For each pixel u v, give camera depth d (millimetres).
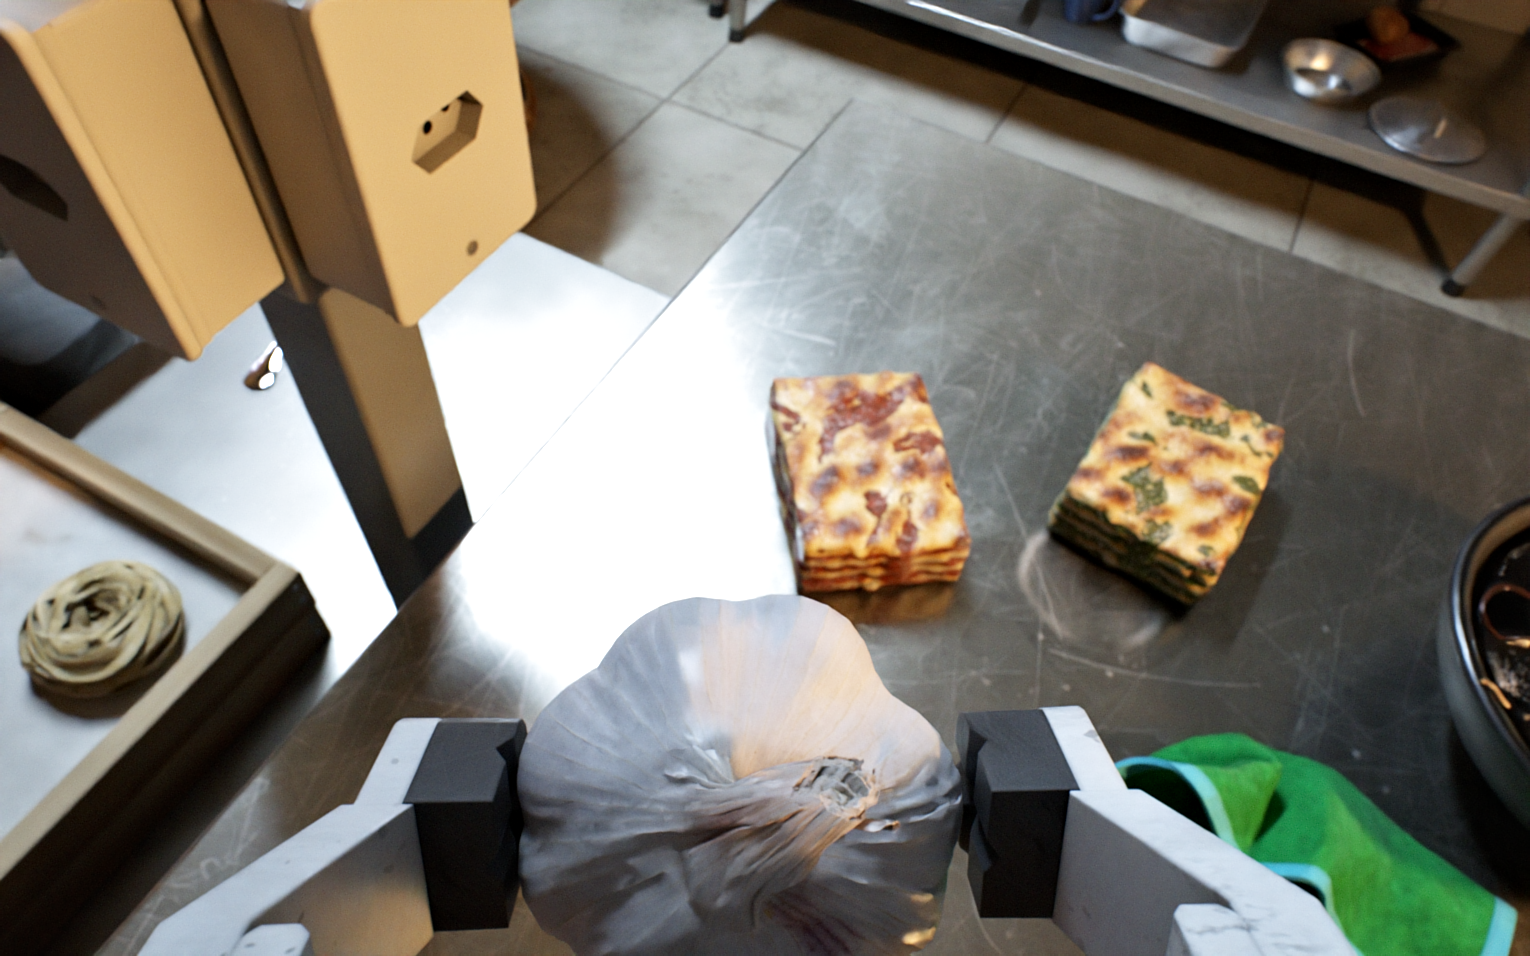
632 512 523
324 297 393
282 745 438
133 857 648
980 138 2215
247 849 411
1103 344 621
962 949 404
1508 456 585
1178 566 487
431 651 469
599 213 1980
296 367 446
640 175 2060
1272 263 679
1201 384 605
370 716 448
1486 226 2138
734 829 94
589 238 1933
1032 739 115
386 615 764
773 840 92
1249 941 86
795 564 496
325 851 98
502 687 461
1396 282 2006
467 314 962
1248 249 687
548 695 460
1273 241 2061
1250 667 490
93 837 609
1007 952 405
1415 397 610
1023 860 110
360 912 101
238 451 848
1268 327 640
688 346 598
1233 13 2156
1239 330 636
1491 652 426
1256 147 2264
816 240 663
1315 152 2267
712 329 607
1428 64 2065
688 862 97
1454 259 2063
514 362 928
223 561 692
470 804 106
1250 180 2185
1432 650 503
